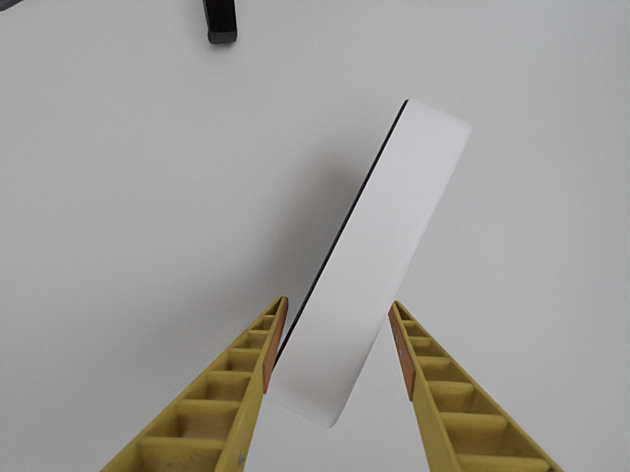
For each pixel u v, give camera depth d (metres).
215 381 0.100
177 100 0.241
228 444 0.075
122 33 0.234
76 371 0.212
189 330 0.232
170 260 0.232
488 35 0.323
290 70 0.266
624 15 0.379
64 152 0.219
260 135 0.255
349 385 0.127
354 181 0.274
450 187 0.299
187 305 0.233
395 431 0.268
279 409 0.245
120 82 0.231
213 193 0.243
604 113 0.359
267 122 0.258
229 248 0.243
